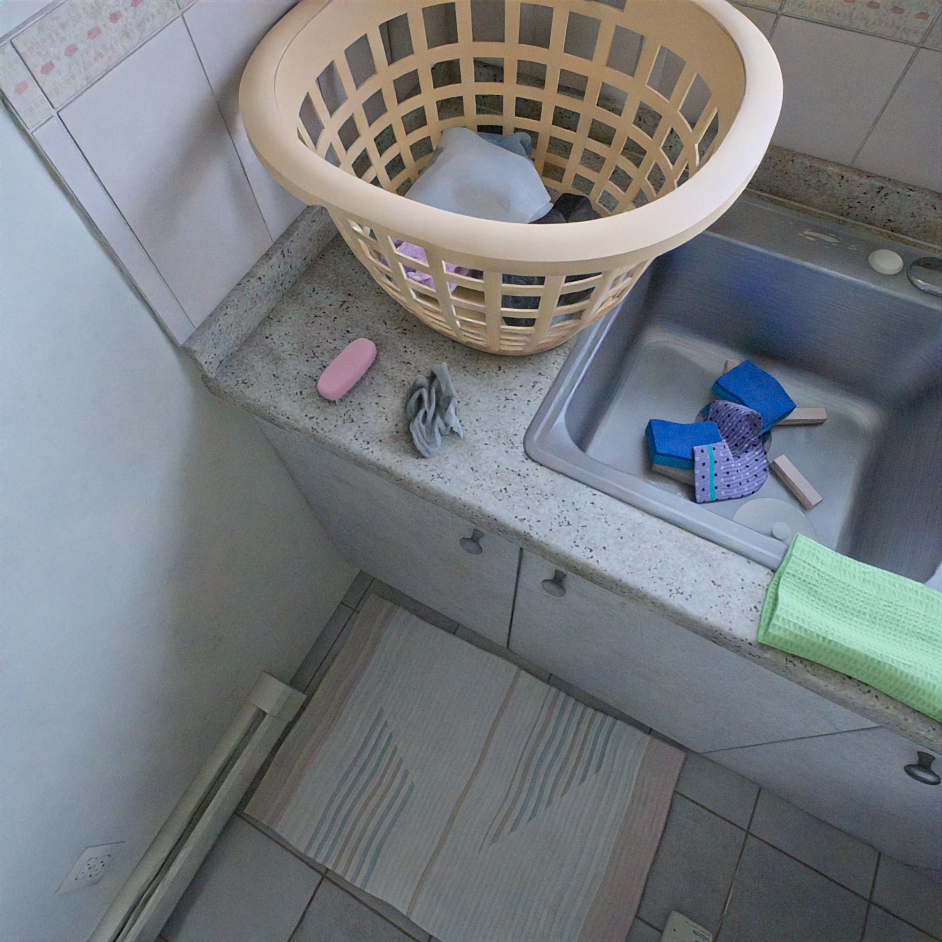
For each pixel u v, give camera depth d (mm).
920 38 660
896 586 607
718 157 500
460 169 729
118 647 843
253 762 1301
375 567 1345
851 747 771
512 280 697
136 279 614
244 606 1118
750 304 887
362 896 1283
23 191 494
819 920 1236
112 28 495
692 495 872
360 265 834
